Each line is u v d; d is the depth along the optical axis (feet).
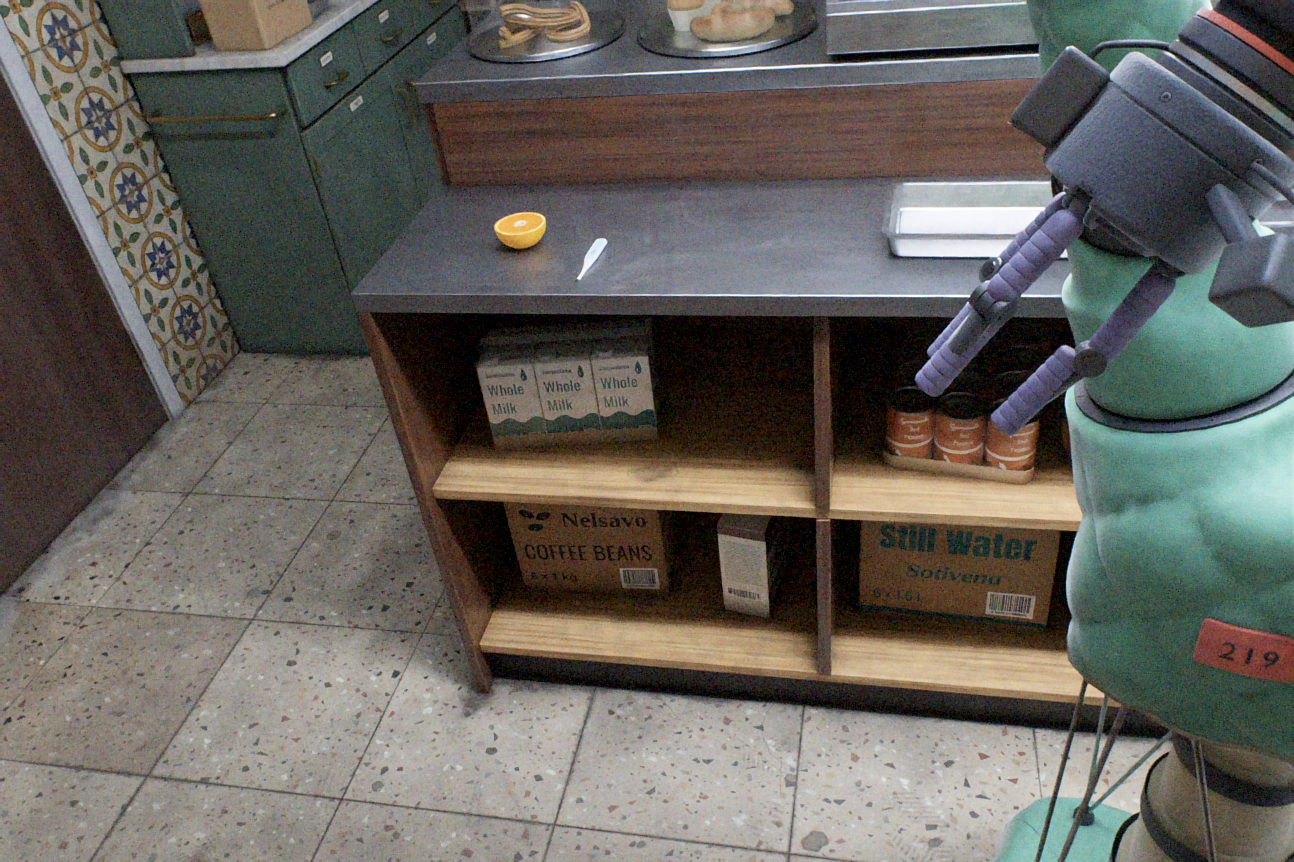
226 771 6.431
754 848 5.639
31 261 8.124
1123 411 2.574
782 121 5.278
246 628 7.415
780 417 5.932
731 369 6.383
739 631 6.364
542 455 5.885
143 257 9.246
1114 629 2.706
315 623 7.381
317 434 9.292
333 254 9.651
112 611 7.711
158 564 8.086
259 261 9.869
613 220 5.296
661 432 5.939
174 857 5.986
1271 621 2.430
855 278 4.553
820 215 5.086
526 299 4.778
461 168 5.796
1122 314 1.495
